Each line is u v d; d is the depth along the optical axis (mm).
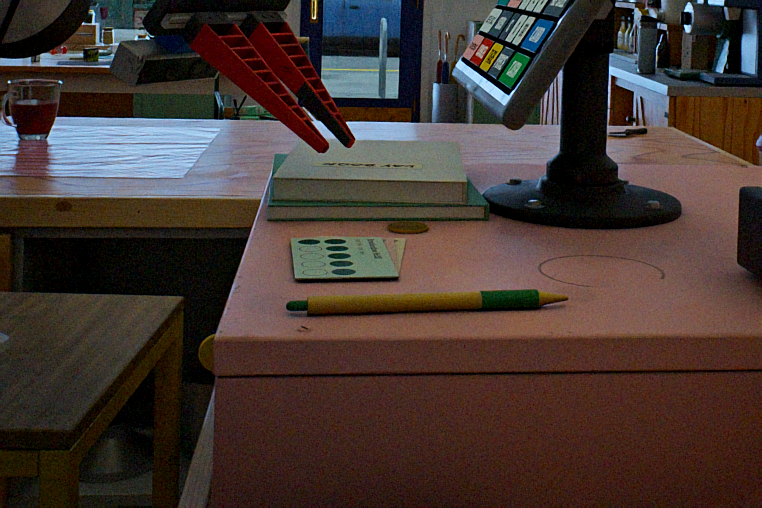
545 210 762
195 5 762
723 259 676
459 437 519
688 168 1004
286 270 620
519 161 1930
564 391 524
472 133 2256
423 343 515
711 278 632
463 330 525
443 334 518
